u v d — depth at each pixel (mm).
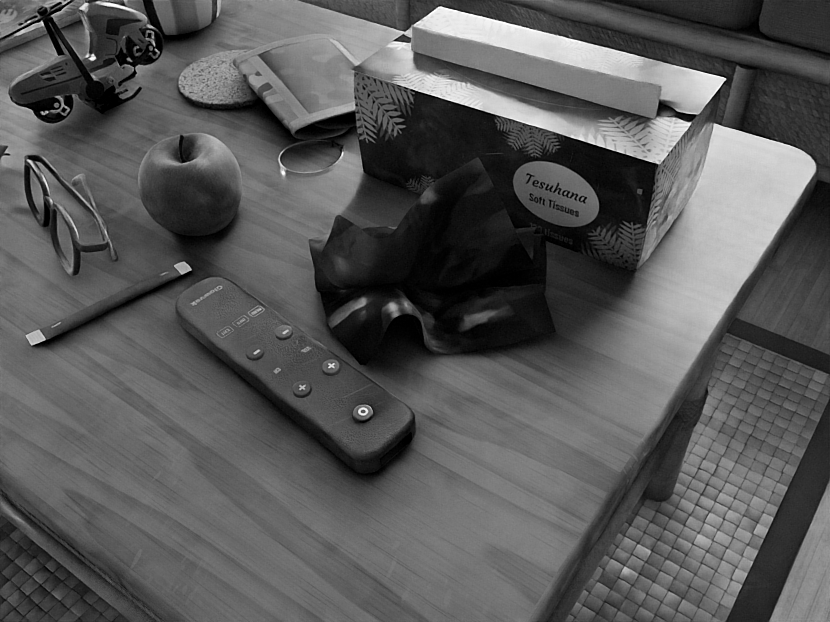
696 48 1103
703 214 593
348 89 695
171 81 761
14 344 523
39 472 452
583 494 430
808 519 902
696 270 551
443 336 511
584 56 585
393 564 405
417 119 575
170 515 429
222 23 844
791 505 915
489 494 432
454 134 564
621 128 516
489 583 396
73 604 862
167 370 503
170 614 394
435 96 554
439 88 560
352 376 471
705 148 582
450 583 397
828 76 1023
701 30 1098
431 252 520
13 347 521
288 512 428
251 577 403
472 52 574
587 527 416
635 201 514
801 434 984
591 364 494
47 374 504
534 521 419
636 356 497
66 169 663
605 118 525
